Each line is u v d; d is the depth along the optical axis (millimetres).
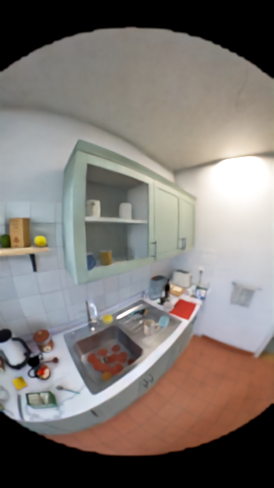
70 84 291
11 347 299
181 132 774
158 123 703
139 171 684
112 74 276
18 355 311
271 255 765
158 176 798
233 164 956
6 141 342
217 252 1245
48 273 636
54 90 295
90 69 218
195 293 1154
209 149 930
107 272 595
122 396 398
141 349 596
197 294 1134
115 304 1022
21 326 487
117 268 637
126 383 359
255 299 870
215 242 1258
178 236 1106
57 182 627
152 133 833
